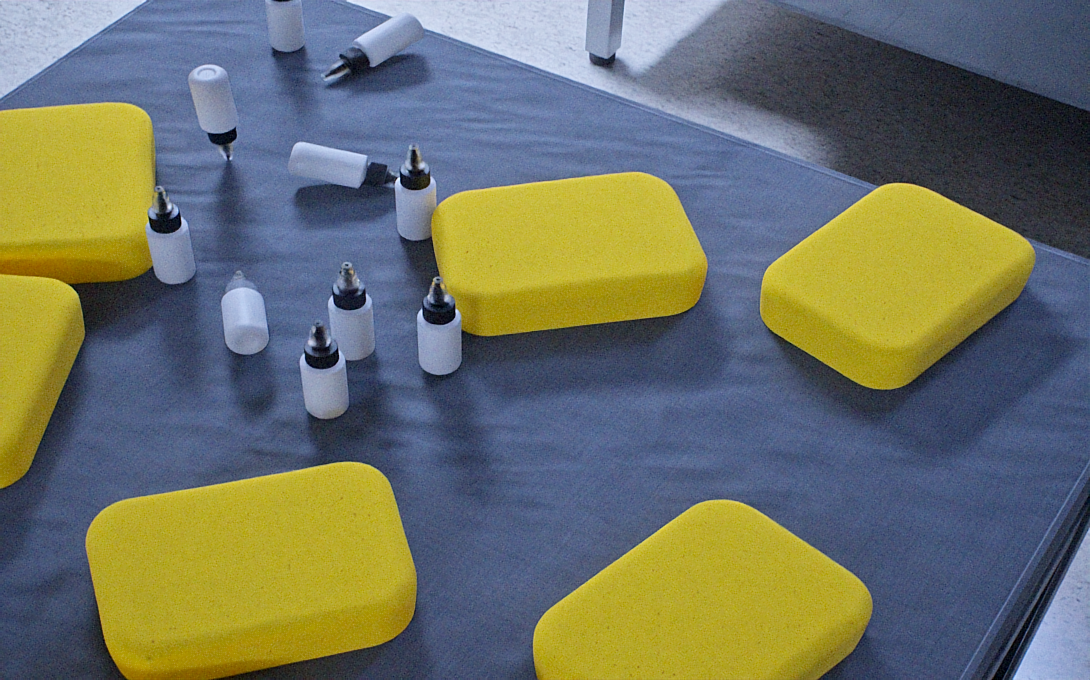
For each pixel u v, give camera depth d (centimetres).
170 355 128.5
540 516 118.8
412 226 136.2
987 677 136.1
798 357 130.2
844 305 127.8
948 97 291.4
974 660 111.6
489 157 145.6
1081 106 255.1
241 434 123.3
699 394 127.3
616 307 130.6
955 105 289.9
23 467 119.4
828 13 268.7
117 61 153.5
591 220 133.5
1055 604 218.5
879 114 287.6
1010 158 280.5
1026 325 133.3
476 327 129.9
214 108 138.1
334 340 120.1
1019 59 261.6
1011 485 122.0
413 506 119.1
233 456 121.8
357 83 152.2
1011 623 131.7
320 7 160.1
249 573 109.2
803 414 126.2
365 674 109.5
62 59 153.4
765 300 130.6
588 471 121.8
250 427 123.8
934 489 121.5
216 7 159.6
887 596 114.9
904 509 120.2
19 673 108.9
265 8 159.7
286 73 152.9
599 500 120.0
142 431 123.2
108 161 136.8
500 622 112.6
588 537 117.7
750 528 112.9
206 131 147.0
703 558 111.0
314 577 109.2
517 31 301.1
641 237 132.3
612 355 129.8
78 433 122.9
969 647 112.3
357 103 150.2
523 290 128.1
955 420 126.2
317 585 108.8
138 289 133.3
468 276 128.9
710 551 111.4
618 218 133.7
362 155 141.1
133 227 131.7
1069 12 270.7
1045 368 130.1
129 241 131.1
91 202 133.5
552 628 107.0
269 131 147.2
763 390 127.7
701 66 295.5
